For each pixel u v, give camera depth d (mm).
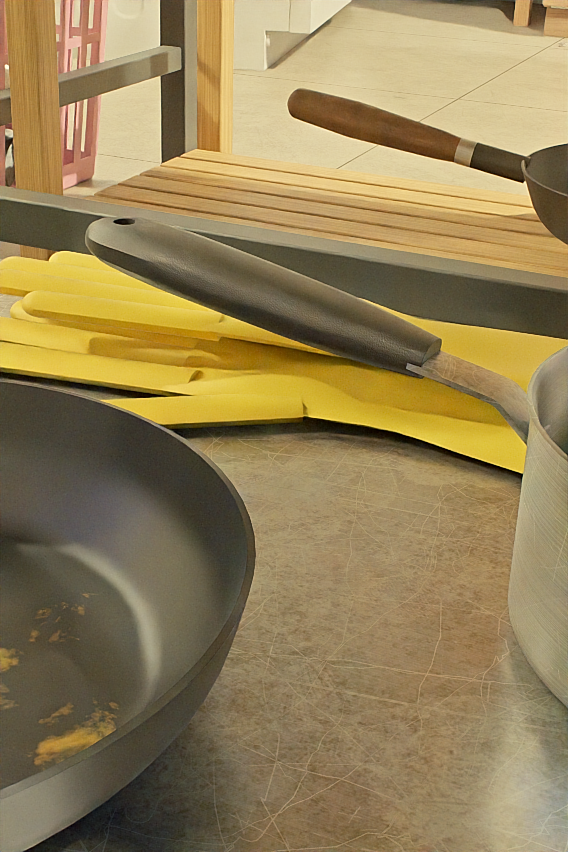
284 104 1918
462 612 411
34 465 452
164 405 520
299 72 2164
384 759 345
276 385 534
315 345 415
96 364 557
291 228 1098
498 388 399
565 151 1112
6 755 337
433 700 369
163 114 1413
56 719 351
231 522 379
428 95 2015
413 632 400
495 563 438
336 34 2561
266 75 2130
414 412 532
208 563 390
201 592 383
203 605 378
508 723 360
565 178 1111
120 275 615
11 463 454
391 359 406
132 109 1852
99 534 430
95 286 589
